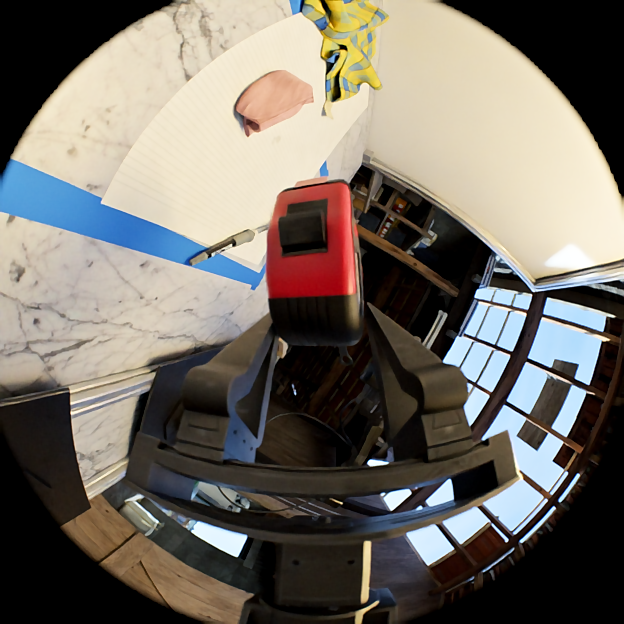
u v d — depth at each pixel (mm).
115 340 219
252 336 105
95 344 185
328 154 498
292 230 93
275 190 400
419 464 55
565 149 139
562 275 484
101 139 83
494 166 426
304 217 90
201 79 118
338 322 97
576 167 142
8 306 51
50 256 92
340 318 96
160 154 151
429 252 2882
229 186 281
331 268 92
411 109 443
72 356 150
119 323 217
